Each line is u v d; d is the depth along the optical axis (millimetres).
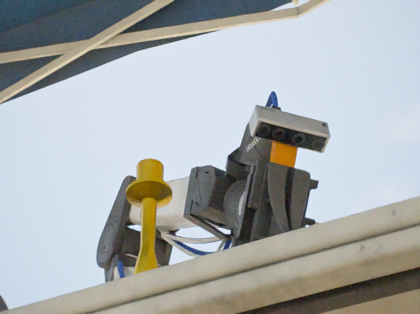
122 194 1653
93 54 2766
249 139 1397
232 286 938
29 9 2916
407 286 917
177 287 963
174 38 2671
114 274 1594
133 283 980
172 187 1564
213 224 1502
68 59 2745
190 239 1561
